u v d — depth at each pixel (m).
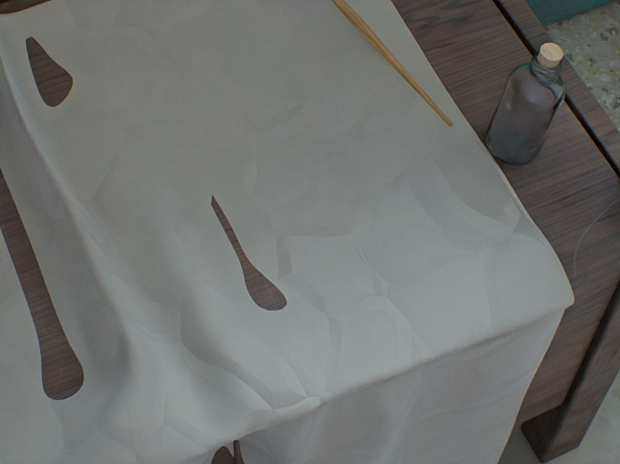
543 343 0.953
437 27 1.015
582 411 1.228
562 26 1.607
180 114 0.964
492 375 0.957
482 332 0.883
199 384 0.849
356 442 0.920
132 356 0.833
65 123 0.952
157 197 0.907
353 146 0.955
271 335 0.867
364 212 0.927
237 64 0.989
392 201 0.932
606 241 0.923
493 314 0.886
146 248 0.887
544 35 1.047
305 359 0.862
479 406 1.007
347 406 0.887
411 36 1.008
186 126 0.959
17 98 0.929
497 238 0.916
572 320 1.041
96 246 0.871
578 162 0.956
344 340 0.875
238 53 0.994
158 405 0.825
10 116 0.935
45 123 0.952
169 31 1.002
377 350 0.870
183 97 0.971
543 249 0.907
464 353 0.916
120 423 0.818
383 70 0.991
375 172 0.944
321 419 0.882
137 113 0.961
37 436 0.833
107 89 0.971
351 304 0.889
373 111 0.971
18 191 0.924
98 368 0.854
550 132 0.968
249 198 0.929
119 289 0.860
